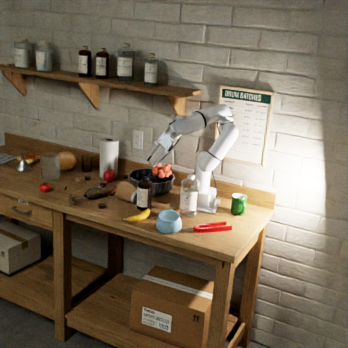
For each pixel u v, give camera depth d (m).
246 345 2.686
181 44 2.470
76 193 2.468
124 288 2.868
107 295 2.782
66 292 2.541
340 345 2.506
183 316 2.311
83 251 3.215
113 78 2.678
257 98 2.345
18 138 3.186
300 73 2.230
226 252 1.947
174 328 2.355
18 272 2.937
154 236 2.080
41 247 3.293
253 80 2.342
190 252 2.091
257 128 2.387
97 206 2.319
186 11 2.408
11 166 2.819
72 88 2.883
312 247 2.432
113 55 2.683
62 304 2.548
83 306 2.658
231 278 2.040
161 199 2.477
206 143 2.556
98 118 2.854
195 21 2.400
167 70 2.548
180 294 2.387
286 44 2.221
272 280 2.594
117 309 2.655
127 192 2.357
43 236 3.362
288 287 2.559
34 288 2.795
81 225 3.157
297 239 2.459
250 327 2.677
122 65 2.477
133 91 2.686
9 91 3.137
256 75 2.331
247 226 2.220
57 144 3.042
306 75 2.219
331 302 2.465
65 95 2.929
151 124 2.687
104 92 2.781
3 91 3.163
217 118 2.250
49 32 2.851
